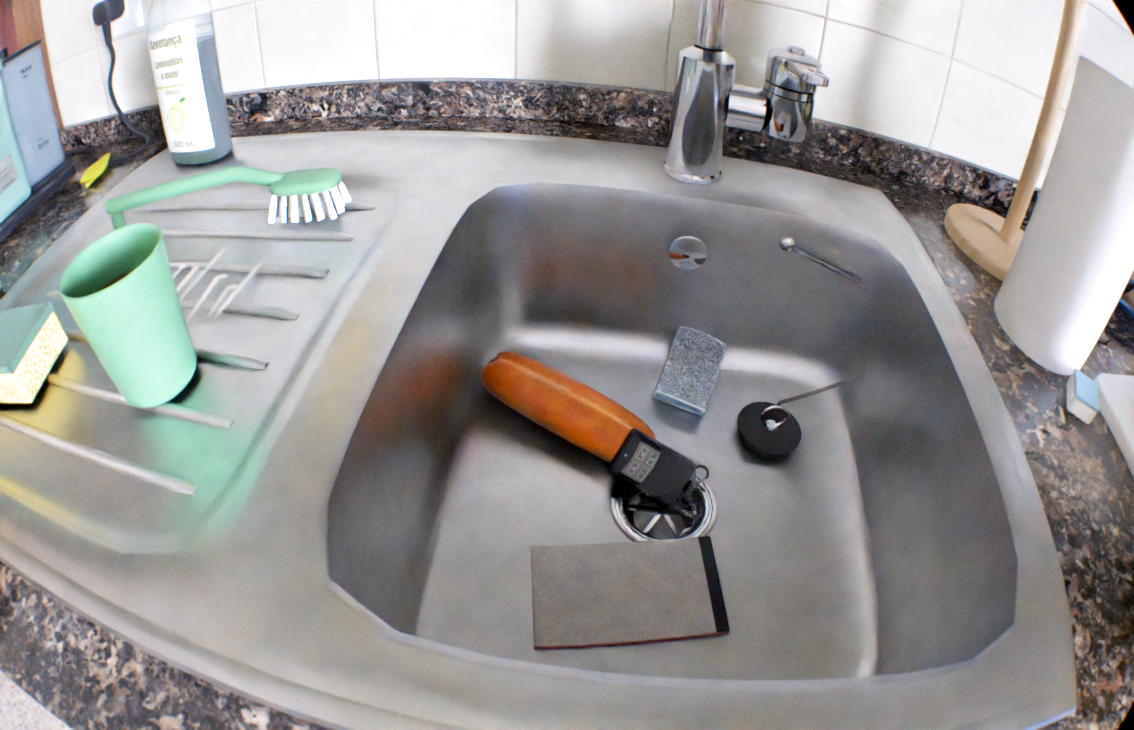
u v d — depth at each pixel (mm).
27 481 241
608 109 554
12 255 416
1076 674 168
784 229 449
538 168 479
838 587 379
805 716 180
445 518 410
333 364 307
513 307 525
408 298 349
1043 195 301
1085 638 181
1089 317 287
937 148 520
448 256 394
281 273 383
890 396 405
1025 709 161
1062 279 292
